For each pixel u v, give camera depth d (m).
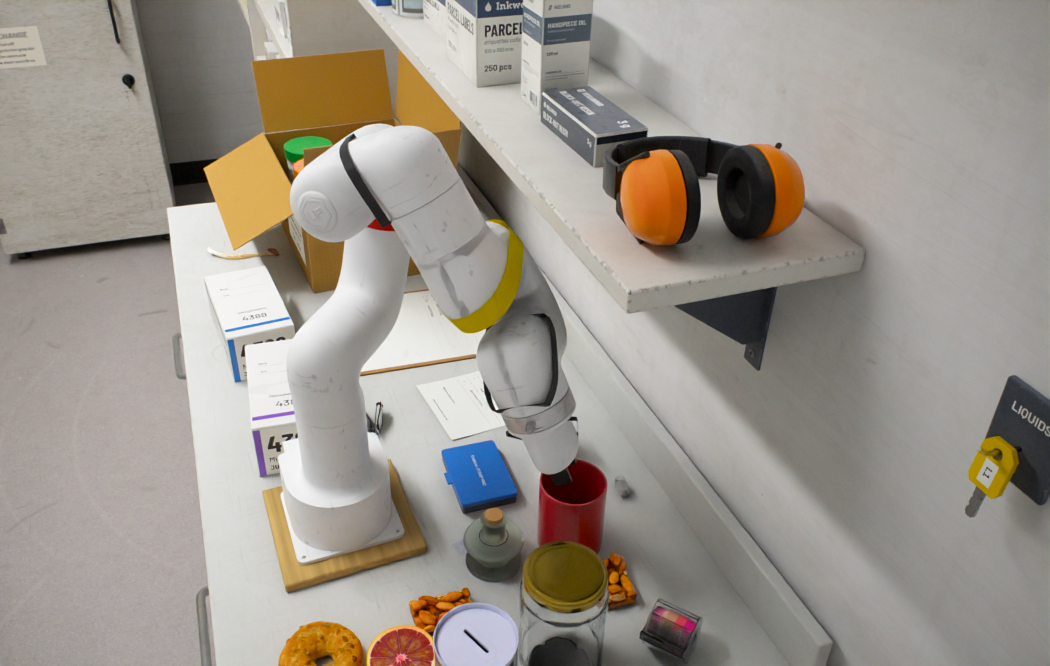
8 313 3.230
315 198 0.854
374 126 0.945
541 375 0.892
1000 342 0.684
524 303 0.943
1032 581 0.695
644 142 0.909
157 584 2.232
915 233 0.745
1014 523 0.702
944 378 0.743
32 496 2.478
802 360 0.919
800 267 0.784
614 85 1.160
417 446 1.279
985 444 0.677
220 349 1.473
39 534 2.364
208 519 1.160
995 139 0.657
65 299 3.313
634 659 0.994
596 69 1.213
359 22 1.882
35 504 2.454
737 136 0.959
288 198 1.571
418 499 1.192
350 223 0.865
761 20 0.889
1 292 3.347
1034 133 0.626
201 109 3.999
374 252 1.030
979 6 0.650
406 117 1.826
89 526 2.389
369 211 0.866
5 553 2.310
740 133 0.953
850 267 0.804
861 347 0.831
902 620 0.846
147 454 2.623
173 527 2.388
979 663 0.763
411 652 0.951
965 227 0.696
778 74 0.877
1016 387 0.667
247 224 1.564
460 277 0.848
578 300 1.459
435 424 1.320
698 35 0.998
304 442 1.043
